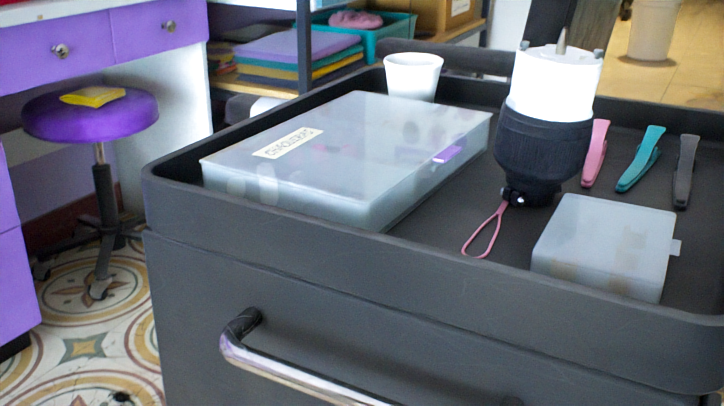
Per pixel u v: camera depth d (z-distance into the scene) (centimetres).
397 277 38.6
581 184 52.5
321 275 41.4
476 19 317.0
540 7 91.5
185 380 53.0
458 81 71.0
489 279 35.7
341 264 40.3
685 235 45.7
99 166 187.2
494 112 70.0
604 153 58.4
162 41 176.9
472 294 36.6
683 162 54.6
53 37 148.3
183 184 45.0
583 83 44.1
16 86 143.0
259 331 46.6
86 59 157.2
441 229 46.2
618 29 546.9
